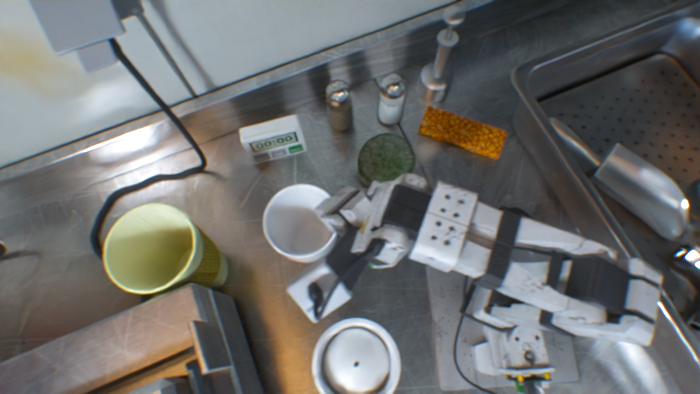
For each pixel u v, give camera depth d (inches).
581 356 19.74
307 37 21.25
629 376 19.42
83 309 20.85
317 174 23.08
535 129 21.13
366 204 13.87
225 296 18.87
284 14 19.29
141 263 18.16
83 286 21.23
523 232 11.07
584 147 21.39
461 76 25.06
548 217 22.04
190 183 23.03
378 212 12.31
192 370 13.71
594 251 10.86
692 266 19.47
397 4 21.81
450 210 10.87
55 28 11.77
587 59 22.11
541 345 16.64
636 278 10.91
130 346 14.81
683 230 20.95
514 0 23.84
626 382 19.34
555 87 23.36
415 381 19.50
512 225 11.01
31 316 20.77
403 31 22.37
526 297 10.72
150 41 17.60
